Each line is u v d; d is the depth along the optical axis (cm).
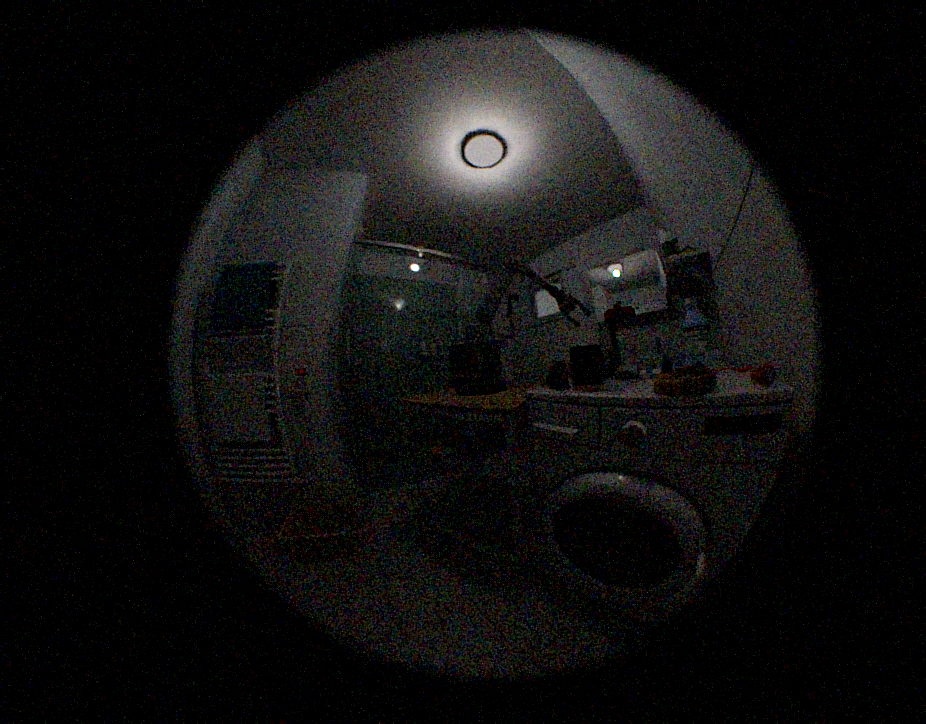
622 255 134.4
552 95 31.8
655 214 88.5
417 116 41.9
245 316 31.4
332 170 55.1
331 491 54.8
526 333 270.6
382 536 54.8
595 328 183.6
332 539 32.6
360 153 53.7
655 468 21.1
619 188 99.6
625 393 29.1
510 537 62.4
